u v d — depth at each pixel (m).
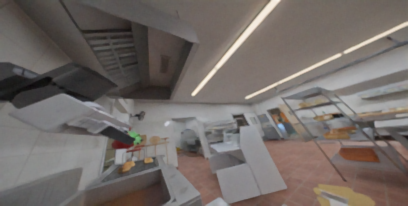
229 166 2.162
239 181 1.280
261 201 1.139
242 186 1.257
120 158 1.954
